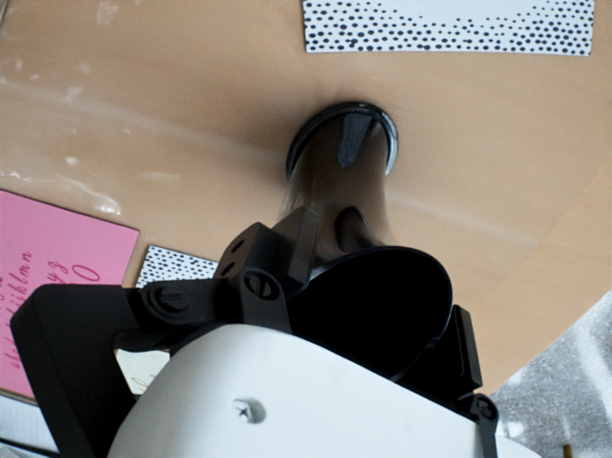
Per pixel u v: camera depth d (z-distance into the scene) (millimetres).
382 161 245
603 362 1508
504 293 326
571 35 226
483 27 228
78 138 270
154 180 285
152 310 104
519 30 227
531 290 324
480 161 271
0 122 265
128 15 230
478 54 237
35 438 469
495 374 378
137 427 75
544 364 1508
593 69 236
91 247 313
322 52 240
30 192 292
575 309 334
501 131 260
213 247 311
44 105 259
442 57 239
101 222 302
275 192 287
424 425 97
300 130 259
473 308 335
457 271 316
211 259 317
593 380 1567
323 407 85
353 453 80
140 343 108
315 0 224
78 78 250
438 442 95
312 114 259
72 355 87
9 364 395
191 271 322
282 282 130
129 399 88
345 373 95
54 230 307
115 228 304
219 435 70
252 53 241
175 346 120
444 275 138
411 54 238
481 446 103
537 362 1502
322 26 231
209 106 258
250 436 72
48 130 268
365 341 196
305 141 258
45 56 243
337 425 83
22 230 308
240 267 135
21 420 447
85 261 321
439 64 241
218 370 80
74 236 309
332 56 241
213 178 283
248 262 136
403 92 250
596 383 1578
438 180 279
